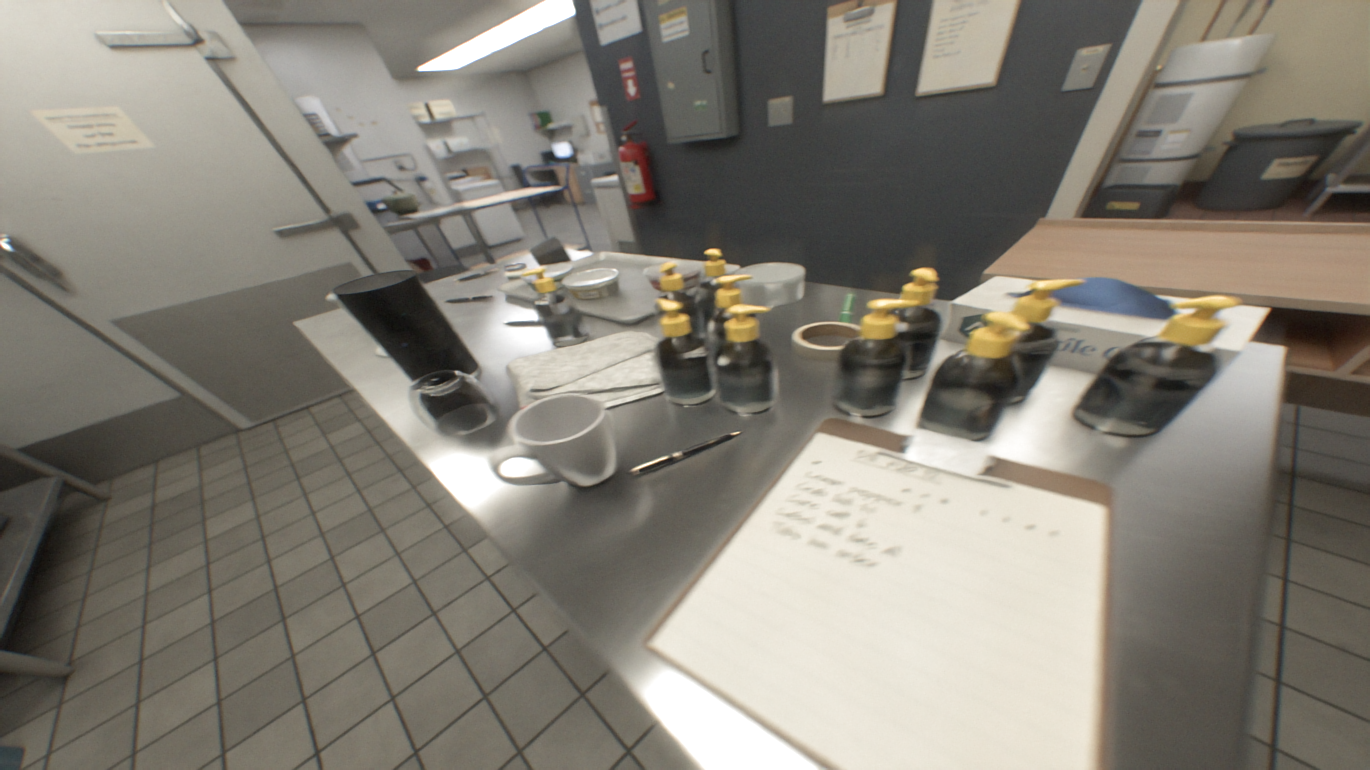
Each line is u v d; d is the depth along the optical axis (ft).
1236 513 1.034
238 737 3.158
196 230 5.713
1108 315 1.517
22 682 3.758
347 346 2.810
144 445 6.439
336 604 4.020
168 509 5.576
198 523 5.262
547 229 19.456
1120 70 3.775
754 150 6.519
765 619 0.950
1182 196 11.268
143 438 6.397
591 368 1.915
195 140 5.366
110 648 3.933
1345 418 4.347
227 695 3.430
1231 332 1.334
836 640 0.895
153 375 6.171
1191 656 0.805
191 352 6.212
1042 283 1.211
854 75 5.039
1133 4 3.535
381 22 12.172
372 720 3.138
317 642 3.718
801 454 1.380
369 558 4.442
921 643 0.869
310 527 4.947
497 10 12.673
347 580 4.239
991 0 3.983
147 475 6.331
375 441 6.316
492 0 11.752
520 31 15.285
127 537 5.212
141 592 4.449
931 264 5.931
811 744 0.756
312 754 3.003
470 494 1.443
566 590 1.091
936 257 5.828
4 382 5.340
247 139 5.643
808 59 5.283
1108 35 3.717
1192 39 9.653
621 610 1.026
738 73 5.932
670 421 1.648
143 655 3.829
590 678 3.189
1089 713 0.743
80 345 5.603
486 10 12.520
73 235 5.094
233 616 4.055
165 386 6.304
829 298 2.457
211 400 6.607
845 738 0.757
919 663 0.840
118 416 6.121
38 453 5.784
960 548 1.034
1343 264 2.758
